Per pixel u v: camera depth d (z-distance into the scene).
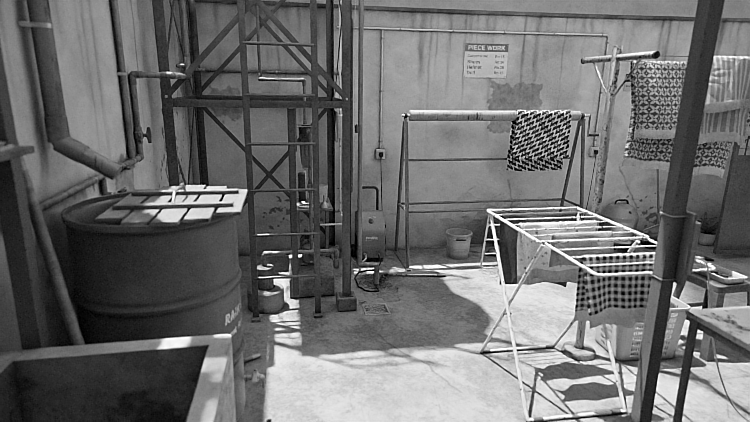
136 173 2.767
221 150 4.414
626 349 2.954
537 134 4.522
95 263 1.609
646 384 1.882
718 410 2.555
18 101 1.578
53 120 1.683
